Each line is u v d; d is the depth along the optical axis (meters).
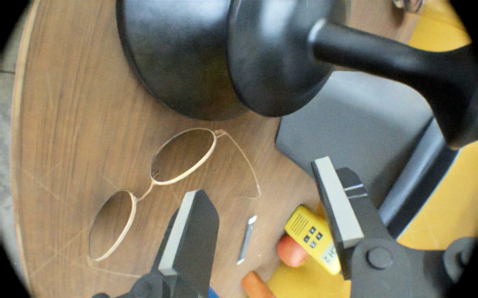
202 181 0.203
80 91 0.108
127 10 0.091
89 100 0.113
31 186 0.113
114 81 0.117
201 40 0.101
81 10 0.091
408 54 0.064
